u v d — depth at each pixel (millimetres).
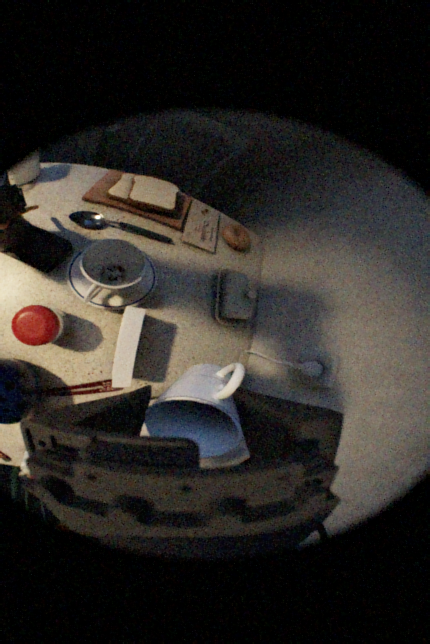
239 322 365
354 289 219
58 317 146
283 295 351
